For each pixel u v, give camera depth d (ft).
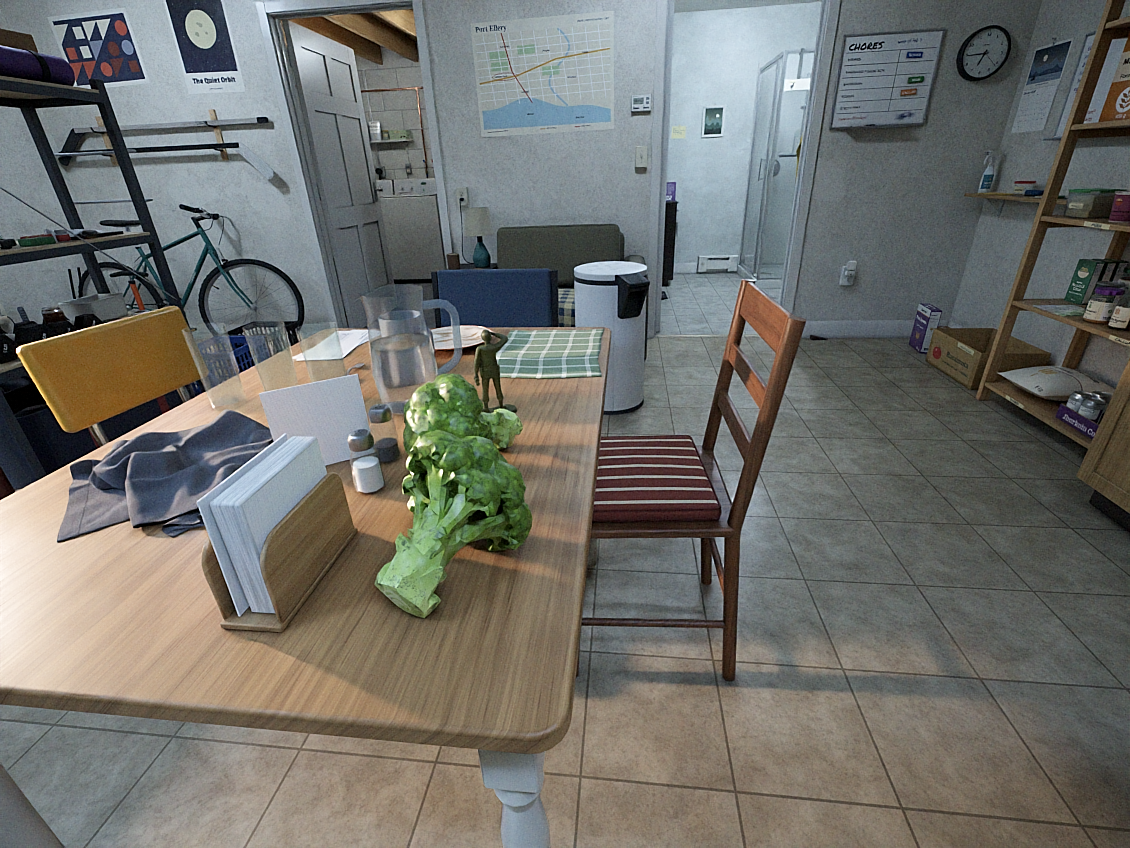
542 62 10.189
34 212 11.552
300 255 12.431
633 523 3.518
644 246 11.452
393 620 1.590
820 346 11.276
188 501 2.149
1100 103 7.793
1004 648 4.240
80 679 1.441
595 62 10.090
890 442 7.370
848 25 9.415
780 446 7.385
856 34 9.416
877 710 3.805
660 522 3.517
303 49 11.347
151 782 3.538
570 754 3.602
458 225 11.712
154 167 11.929
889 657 4.205
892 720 3.734
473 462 1.647
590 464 2.387
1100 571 4.972
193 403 3.237
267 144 11.433
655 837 3.137
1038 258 8.964
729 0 15.190
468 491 1.580
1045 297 8.801
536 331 4.387
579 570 1.758
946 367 9.554
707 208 18.486
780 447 7.359
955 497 6.131
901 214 10.616
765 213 15.656
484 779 1.520
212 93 11.115
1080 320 6.753
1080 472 5.758
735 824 3.183
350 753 3.666
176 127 11.381
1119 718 3.685
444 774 3.513
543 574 1.747
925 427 7.737
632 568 5.250
